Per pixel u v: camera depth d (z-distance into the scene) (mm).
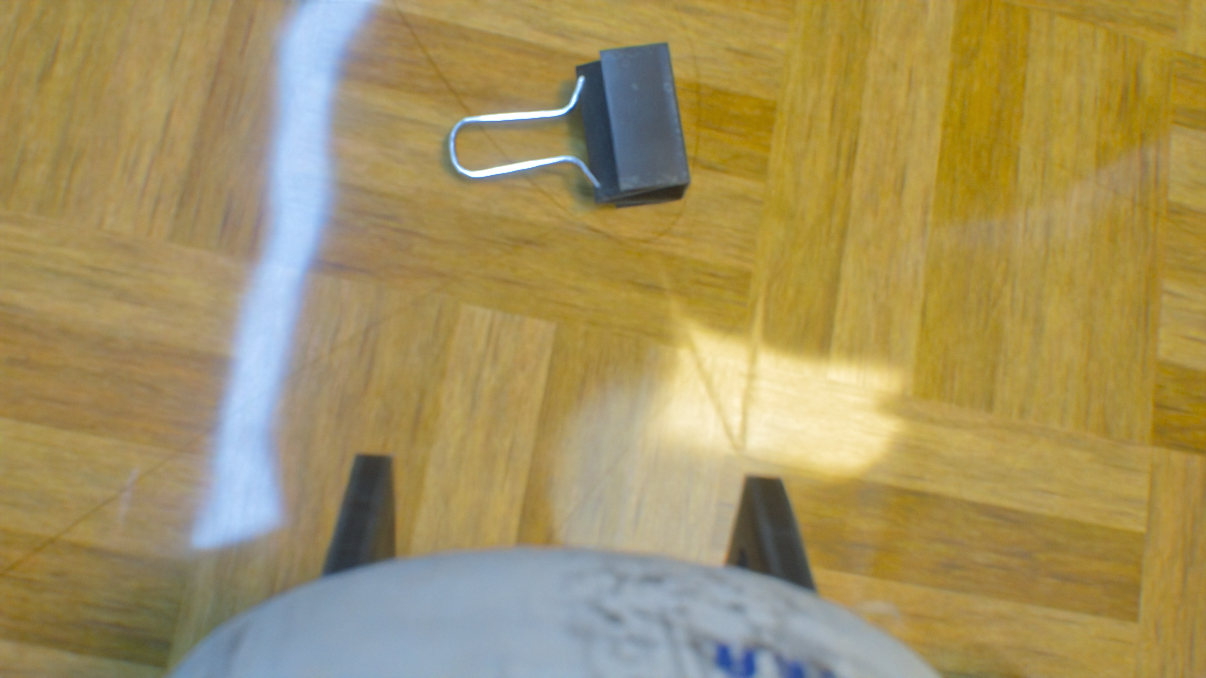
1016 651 218
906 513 220
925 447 223
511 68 222
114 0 210
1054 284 235
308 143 212
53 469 193
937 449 223
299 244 208
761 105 230
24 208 200
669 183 205
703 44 231
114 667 189
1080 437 230
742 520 105
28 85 204
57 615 189
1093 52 248
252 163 209
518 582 69
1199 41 254
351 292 208
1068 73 245
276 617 71
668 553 210
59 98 205
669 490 212
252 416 201
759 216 226
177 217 205
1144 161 245
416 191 214
